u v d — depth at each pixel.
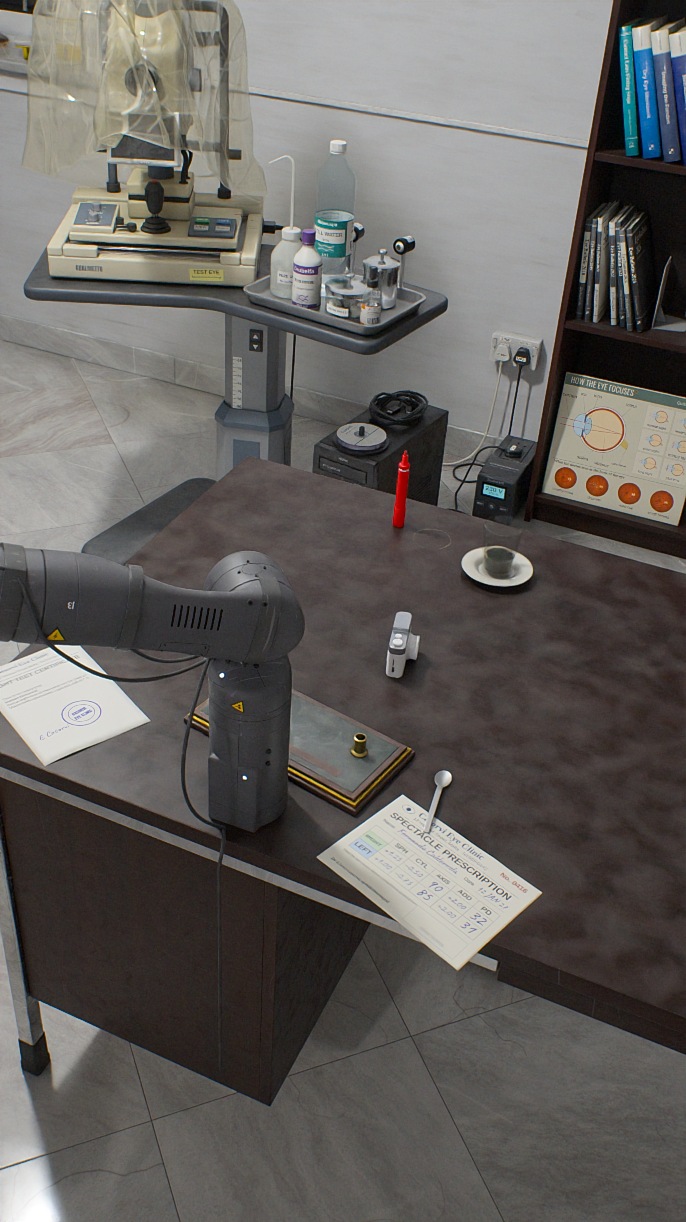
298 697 1.523
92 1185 1.756
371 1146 1.832
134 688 1.546
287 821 1.365
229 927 1.481
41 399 3.914
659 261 3.161
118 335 4.082
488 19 3.055
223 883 1.438
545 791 1.431
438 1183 1.790
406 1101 1.898
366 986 2.075
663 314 3.102
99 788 1.391
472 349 3.556
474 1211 1.757
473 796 1.417
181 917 1.514
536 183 3.221
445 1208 1.759
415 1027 2.013
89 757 1.434
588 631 1.713
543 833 1.373
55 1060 1.922
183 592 1.137
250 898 1.431
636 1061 1.984
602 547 3.347
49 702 1.512
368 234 3.503
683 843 1.373
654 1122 1.894
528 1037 2.010
